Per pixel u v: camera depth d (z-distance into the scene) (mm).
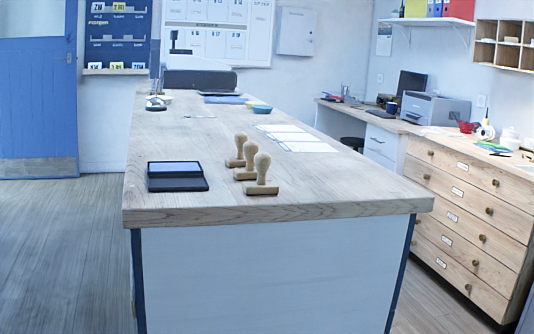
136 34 3442
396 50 3643
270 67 3859
